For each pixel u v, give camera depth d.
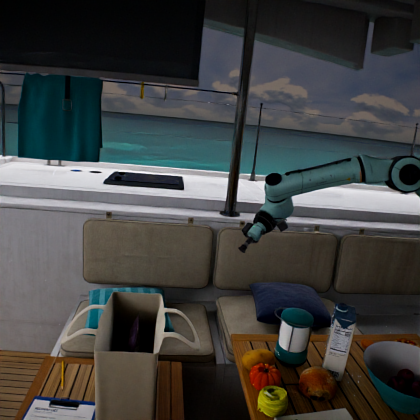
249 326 1.621
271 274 2.004
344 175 1.009
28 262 1.912
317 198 2.452
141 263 1.916
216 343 1.677
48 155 1.839
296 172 1.052
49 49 1.657
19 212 1.843
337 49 1.964
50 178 2.231
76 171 2.552
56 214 1.866
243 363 0.993
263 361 0.979
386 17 1.973
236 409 1.608
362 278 2.072
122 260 1.901
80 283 1.971
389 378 0.972
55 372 1.309
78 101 1.791
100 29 1.662
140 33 1.685
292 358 1.014
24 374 1.858
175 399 1.250
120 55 1.699
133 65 1.716
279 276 2.010
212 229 1.955
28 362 1.955
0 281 1.922
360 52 1.982
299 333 1.001
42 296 1.967
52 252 1.913
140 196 2.042
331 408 0.871
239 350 1.083
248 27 1.785
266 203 1.096
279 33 1.914
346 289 2.080
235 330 1.586
